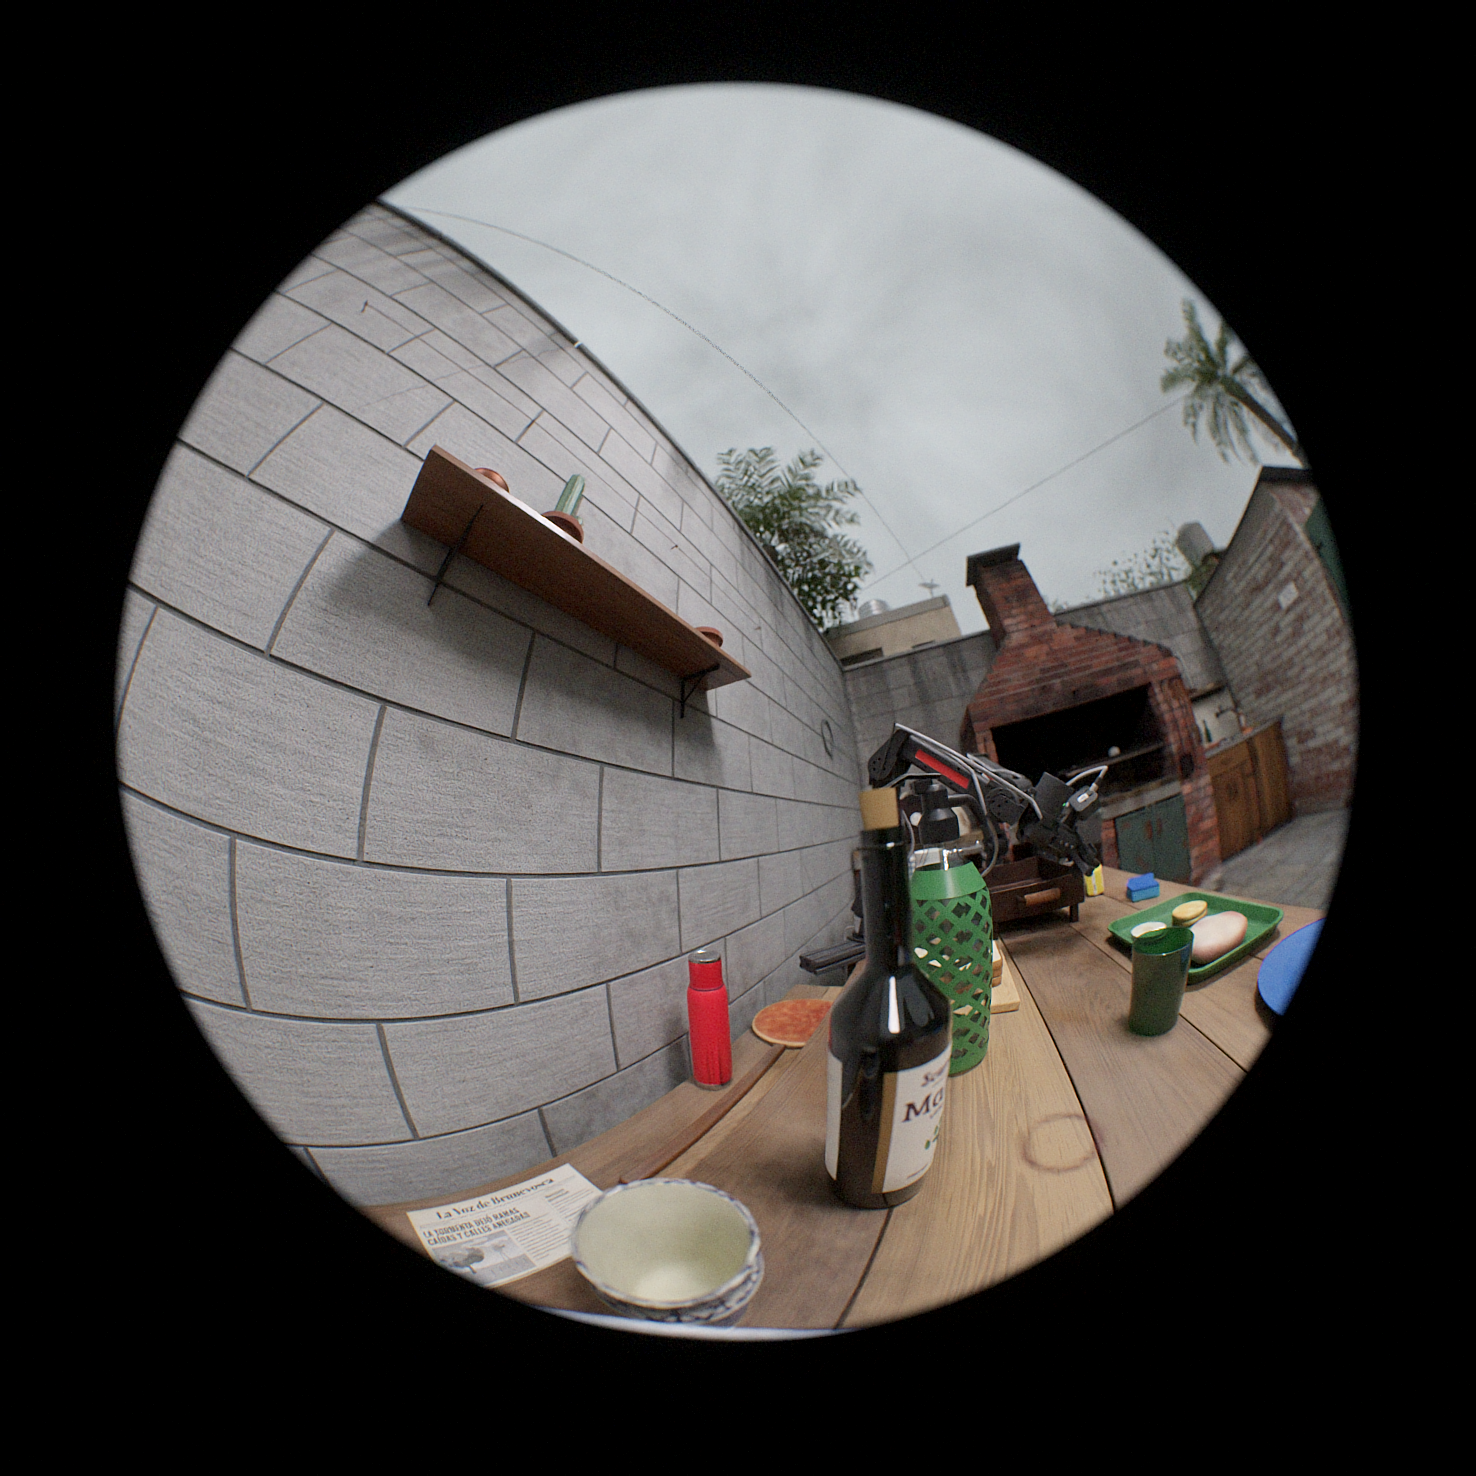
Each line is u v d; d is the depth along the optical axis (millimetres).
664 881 717
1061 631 1985
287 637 184
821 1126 152
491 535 426
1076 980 224
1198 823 849
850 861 2193
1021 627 2228
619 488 874
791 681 1844
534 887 457
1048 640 2013
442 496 331
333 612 247
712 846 905
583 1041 405
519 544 458
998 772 853
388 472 299
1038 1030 178
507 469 531
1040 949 353
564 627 637
